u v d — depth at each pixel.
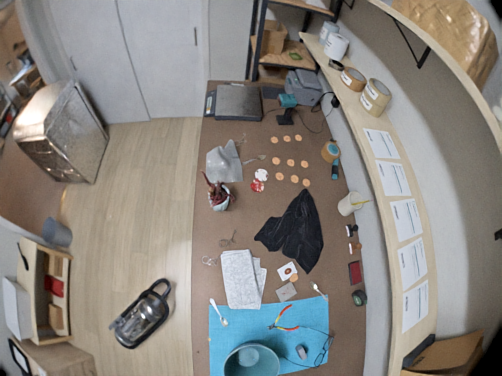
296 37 1.295
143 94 1.823
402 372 0.147
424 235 0.345
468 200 0.215
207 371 0.448
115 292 1.234
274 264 0.671
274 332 0.540
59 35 0.892
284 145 0.940
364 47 0.631
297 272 0.658
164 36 1.299
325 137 0.995
